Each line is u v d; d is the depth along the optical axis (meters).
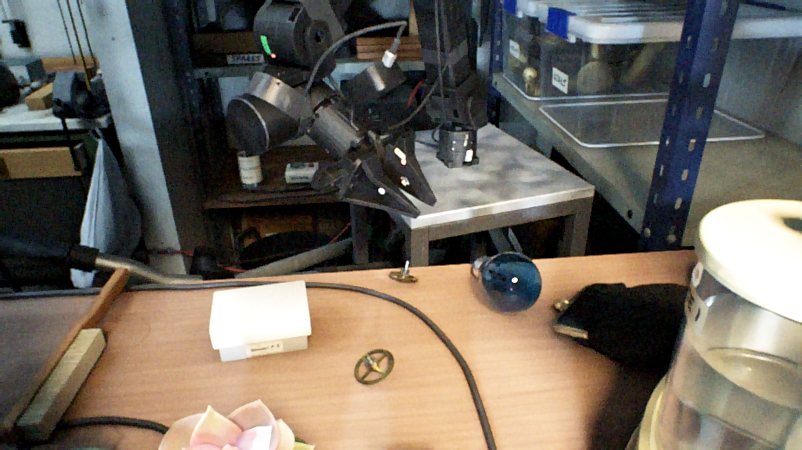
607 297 0.537
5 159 1.520
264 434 0.288
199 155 1.951
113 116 1.560
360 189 0.612
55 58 2.069
